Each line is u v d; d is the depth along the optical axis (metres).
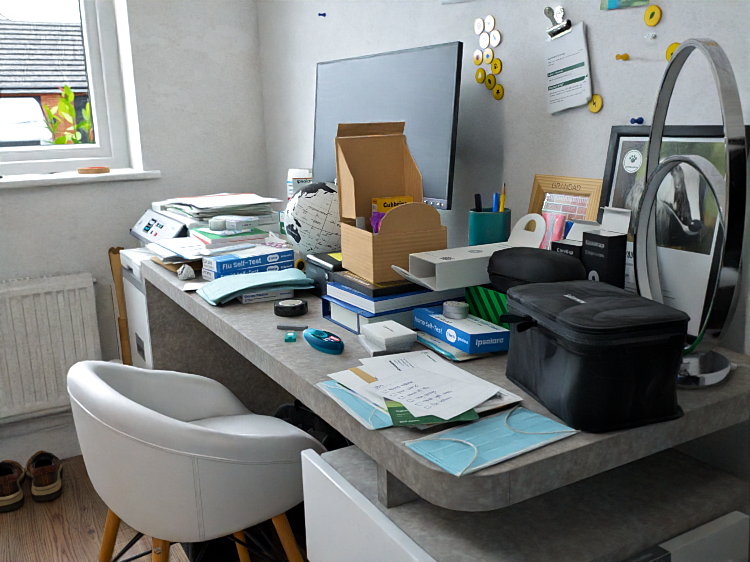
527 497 0.744
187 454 1.150
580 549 0.812
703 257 1.060
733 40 1.019
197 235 1.852
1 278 2.283
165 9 2.379
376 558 0.870
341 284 1.267
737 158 0.733
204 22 2.448
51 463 2.375
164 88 2.422
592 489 0.940
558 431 0.795
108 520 1.453
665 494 0.922
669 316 0.800
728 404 0.889
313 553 1.057
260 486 1.229
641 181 1.161
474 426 0.822
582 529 0.851
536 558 0.798
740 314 1.067
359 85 1.660
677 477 0.964
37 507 2.155
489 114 1.507
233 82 2.533
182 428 1.154
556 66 1.315
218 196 2.244
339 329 1.222
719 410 0.882
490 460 0.740
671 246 1.108
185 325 1.963
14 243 2.283
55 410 2.363
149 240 2.111
